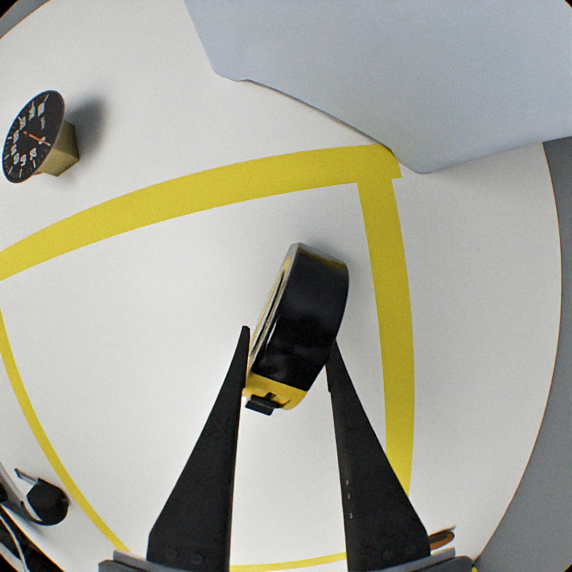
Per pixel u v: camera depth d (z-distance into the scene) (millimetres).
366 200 246
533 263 272
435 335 269
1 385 235
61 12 166
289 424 268
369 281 256
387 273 256
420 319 265
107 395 250
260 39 142
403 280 259
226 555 65
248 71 194
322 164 239
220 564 59
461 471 306
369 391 271
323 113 233
